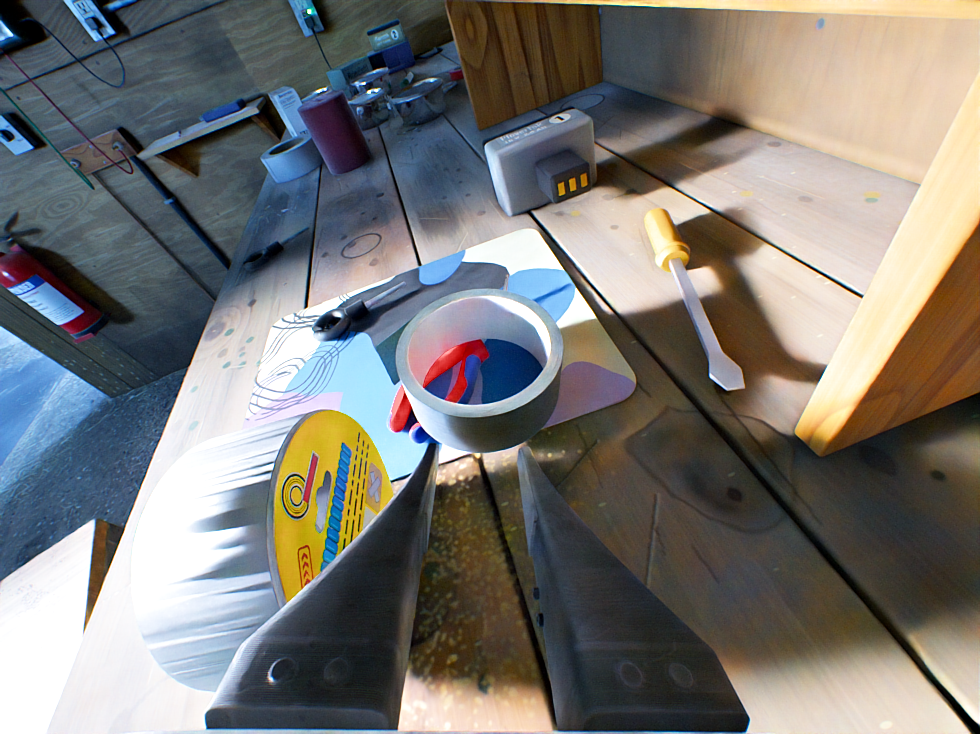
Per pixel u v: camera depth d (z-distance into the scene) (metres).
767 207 0.355
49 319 1.718
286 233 0.628
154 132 1.497
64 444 2.012
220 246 1.821
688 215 0.378
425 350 0.284
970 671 0.145
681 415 0.245
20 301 1.747
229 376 0.404
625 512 0.216
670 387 0.260
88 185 1.464
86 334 1.749
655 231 0.338
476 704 0.178
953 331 0.151
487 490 0.251
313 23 1.363
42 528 1.645
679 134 0.495
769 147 0.420
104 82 1.341
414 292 0.410
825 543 0.183
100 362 2.032
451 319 0.288
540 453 0.253
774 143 0.423
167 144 1.373
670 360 0.273
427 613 0.208
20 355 2.951
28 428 2.211
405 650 0.095
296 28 1.414
